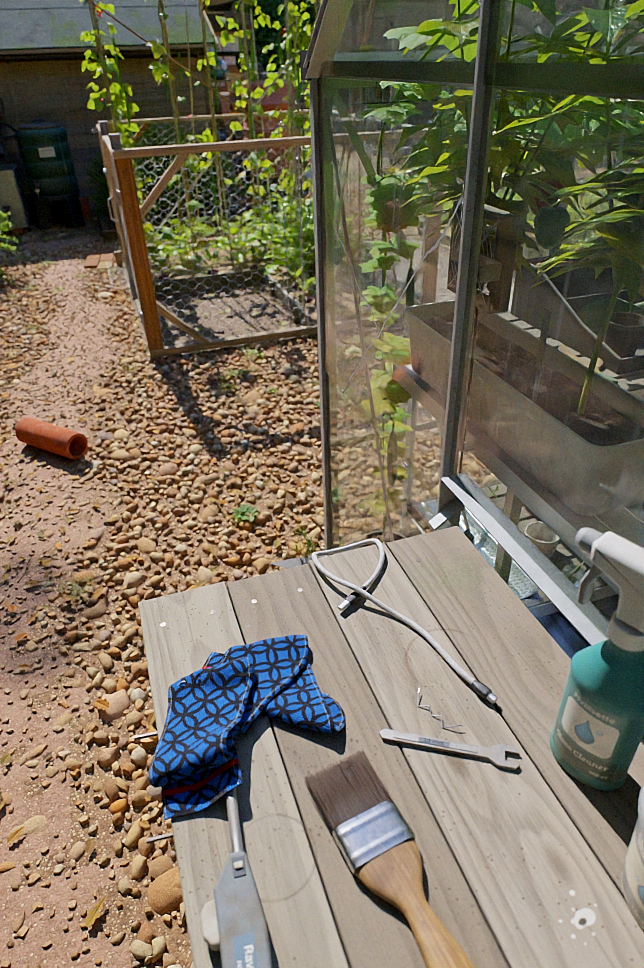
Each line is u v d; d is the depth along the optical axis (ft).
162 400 10.235
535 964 1.573
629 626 1.657
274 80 14.533
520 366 3.369
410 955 1.597
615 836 1.825
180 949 3.969
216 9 32.926
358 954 1.602
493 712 2.179
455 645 2.432
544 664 2.342
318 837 1.846
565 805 1.905
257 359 11.546
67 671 5.717
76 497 7.995
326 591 2.687
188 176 18.867
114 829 4.594
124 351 11.797
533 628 2.488
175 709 2.162
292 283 14.206
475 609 2.580
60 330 12.911
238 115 15.667
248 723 2.116
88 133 20.694
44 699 5.487
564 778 1.975
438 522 3.497
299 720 2.125
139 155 9.795
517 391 2.965
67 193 20.082
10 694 5.540
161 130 19.560
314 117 4.219
